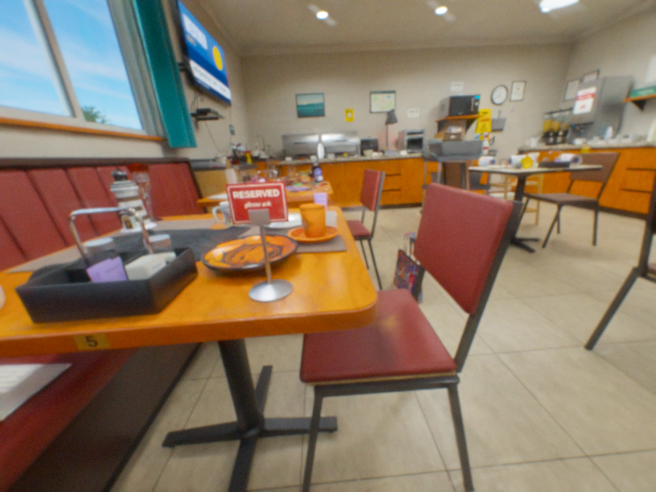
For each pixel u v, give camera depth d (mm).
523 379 1102
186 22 2291
